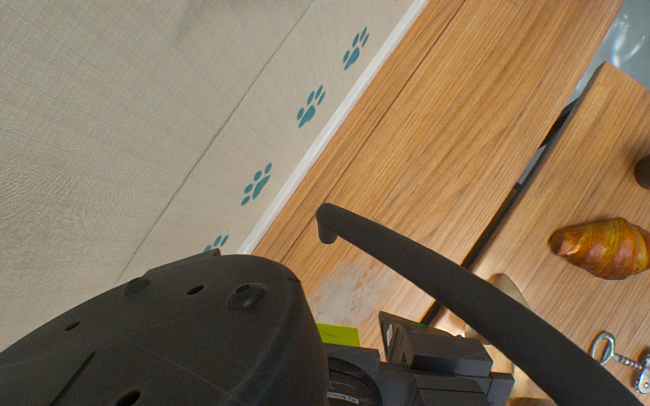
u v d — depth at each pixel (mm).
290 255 522
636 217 462
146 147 218
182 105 224
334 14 319
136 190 235
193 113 238
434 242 499
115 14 146
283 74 307
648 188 455
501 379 188
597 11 493
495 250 484
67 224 197
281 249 524
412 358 186
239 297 50
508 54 506
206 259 75
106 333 56
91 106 165
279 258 524
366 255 509
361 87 501
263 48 262
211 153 285
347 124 527
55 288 219
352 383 148
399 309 497
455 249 495
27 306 204
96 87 161
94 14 138
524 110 497
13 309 194
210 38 208
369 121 523
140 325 55
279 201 502
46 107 145
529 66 501
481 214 494
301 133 436
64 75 143
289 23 270
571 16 498
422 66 520
